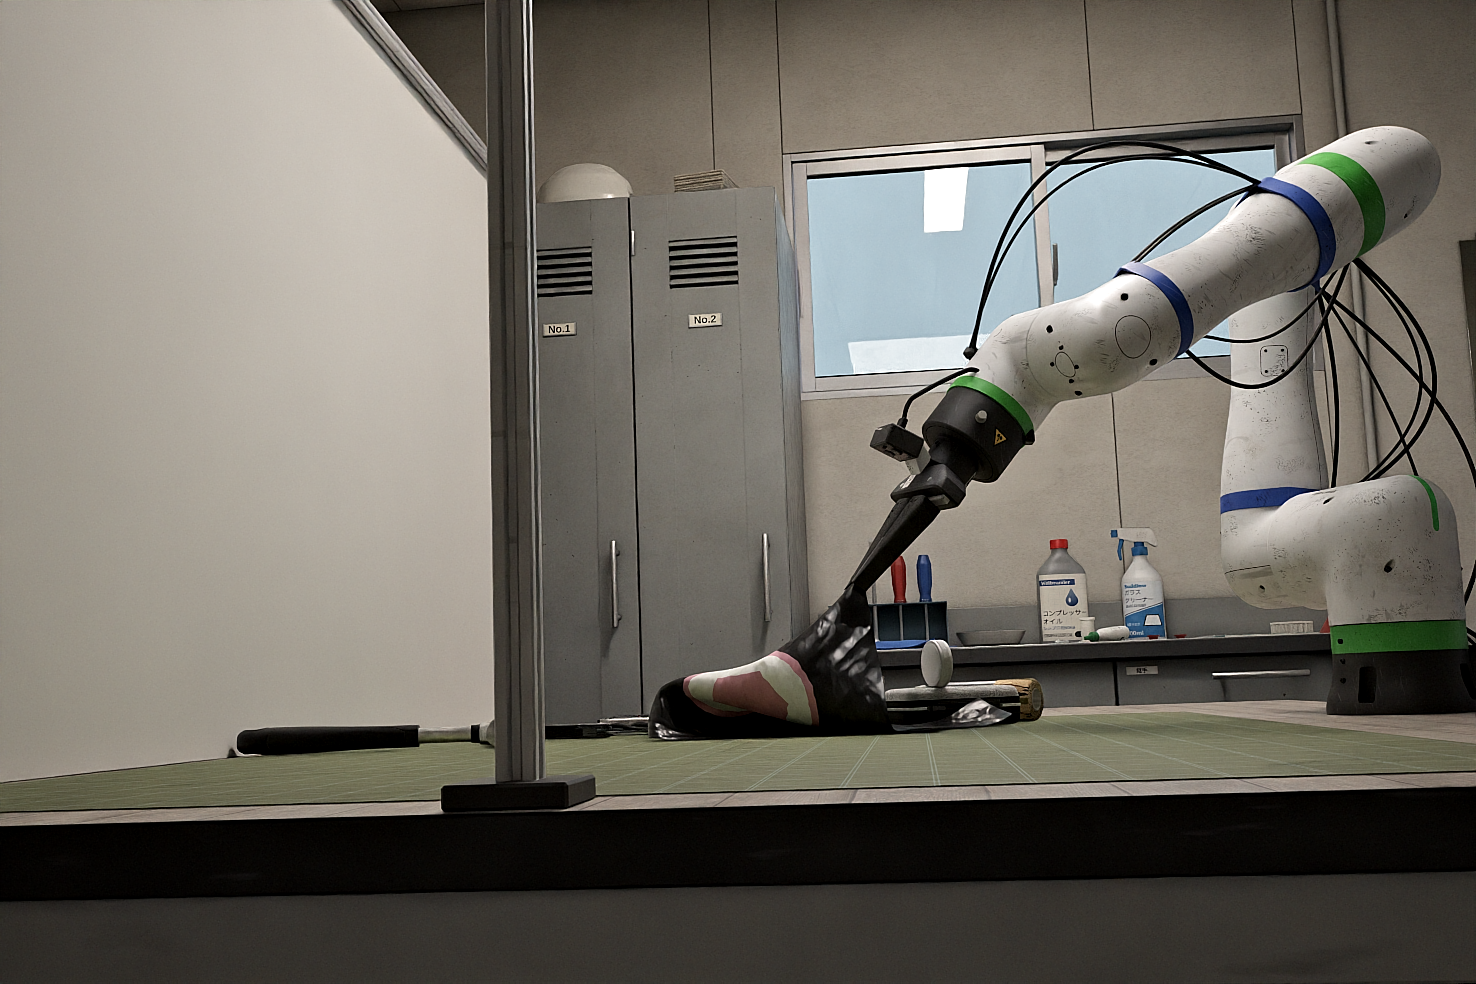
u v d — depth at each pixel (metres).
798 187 3.495
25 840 0.683
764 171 3.498
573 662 2.893
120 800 0.834
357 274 1.897
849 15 3.521
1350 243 1.570
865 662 1.479
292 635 1.643
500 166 0.730
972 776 0.776
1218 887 0.628
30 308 1.178
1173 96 3.402
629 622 2.889
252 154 1.603
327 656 1.737
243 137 1.582
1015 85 3.451
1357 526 1.552
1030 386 1.558
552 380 2.971
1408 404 3.252
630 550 2.907
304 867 0.666
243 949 0.674
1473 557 3.194
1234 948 0.624
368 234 1.944
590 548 2.918
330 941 0.670
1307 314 1.770
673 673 2.866
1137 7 3.439
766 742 1.359
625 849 0.650
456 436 2.281
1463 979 0.612
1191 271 1.500
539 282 3.000
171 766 1.298
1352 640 1.550
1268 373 1.755
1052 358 1.499
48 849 0.681
